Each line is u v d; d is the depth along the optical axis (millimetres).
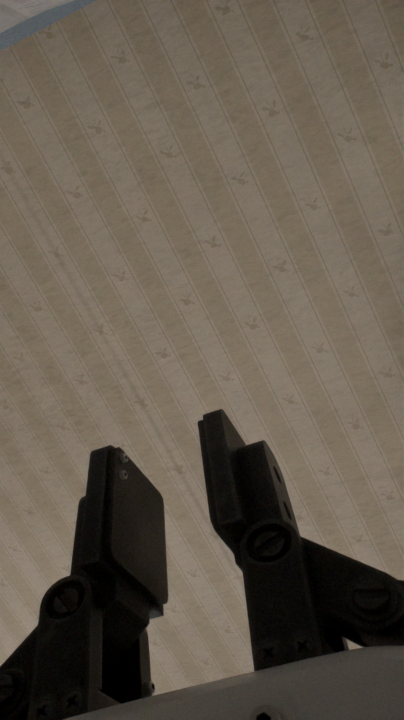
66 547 930
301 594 105
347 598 106
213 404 804
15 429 870
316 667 88
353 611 104
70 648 113
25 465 889
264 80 657
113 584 129
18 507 918
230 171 696
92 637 115
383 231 691
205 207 715
